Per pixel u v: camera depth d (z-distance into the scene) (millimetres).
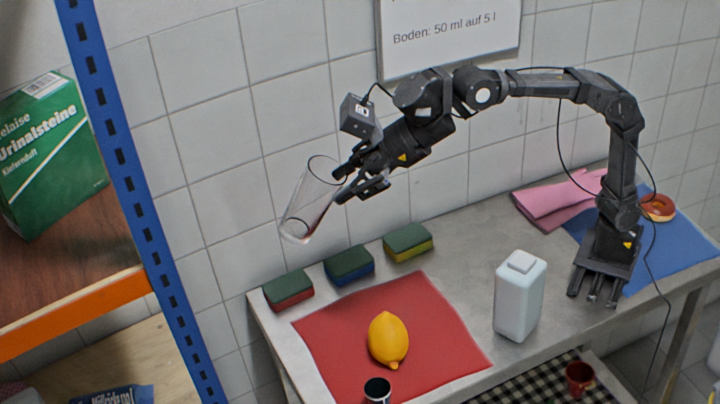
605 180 1367
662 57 1607
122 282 790
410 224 1525
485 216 1603
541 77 1070
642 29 1503
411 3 1139
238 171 1210
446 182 1534
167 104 1031
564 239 1570
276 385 1685
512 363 1349
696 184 2098
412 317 1403
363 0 1099
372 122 991
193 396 1203
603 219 1441
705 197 2181
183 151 1112
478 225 1582
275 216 1334
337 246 1487
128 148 673
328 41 1122
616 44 1498
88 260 800
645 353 2583
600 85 1107
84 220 847
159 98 1014
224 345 1493
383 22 1138
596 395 2200
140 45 929
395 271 1480
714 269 1549
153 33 928
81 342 1249
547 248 1549
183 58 990
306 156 1276
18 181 757
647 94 1679
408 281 1462
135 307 1277
